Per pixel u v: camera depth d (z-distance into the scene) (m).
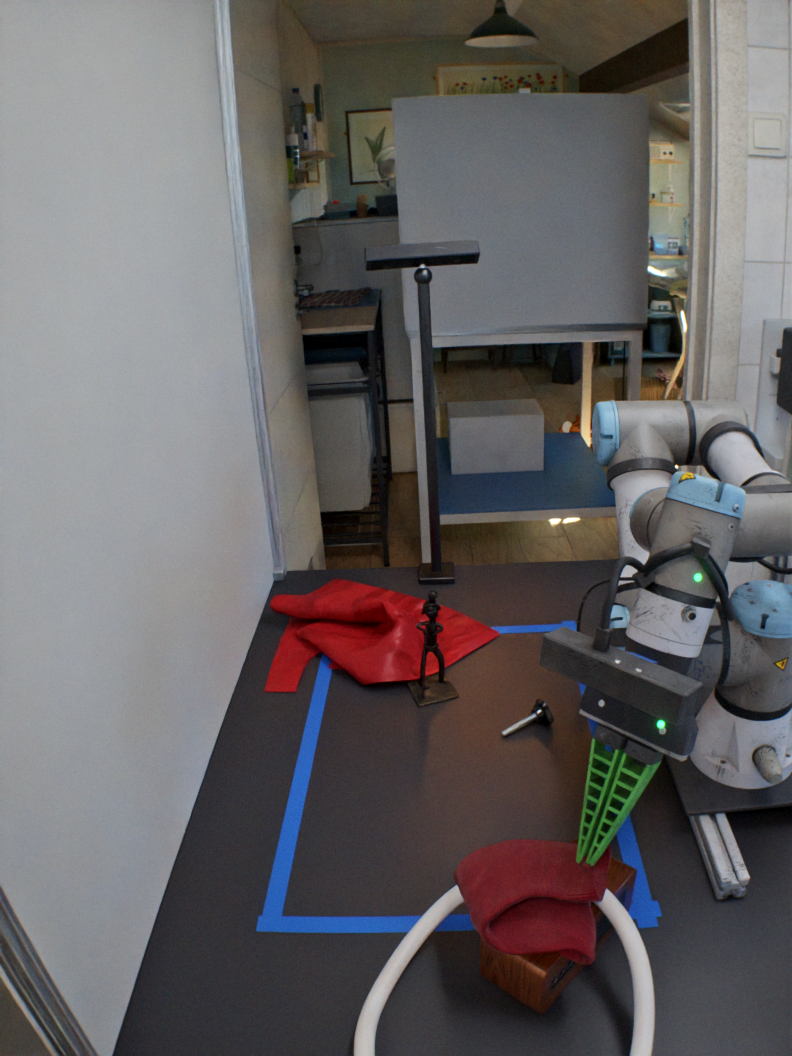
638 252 2.408
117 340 0.726
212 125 1.036
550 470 3.131
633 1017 0.608
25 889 0.501
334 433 2.807
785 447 1.416
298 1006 0.643
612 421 0.851
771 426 1.493
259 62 1.930
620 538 0.841
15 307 0.532
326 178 5.394
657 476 0.832
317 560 2.739
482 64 5.022
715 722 0.821
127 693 0.724
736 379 1.455
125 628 0.730
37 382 0.569
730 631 0.760
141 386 0.789
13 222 0.521
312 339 3.446
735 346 1.427
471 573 1.375
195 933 0.721
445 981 0.662
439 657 1.065
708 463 0.829
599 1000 0.629
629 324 2.514
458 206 2.363
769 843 0.772
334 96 5.142
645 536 0.665
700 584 0.589
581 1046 0.588
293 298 2.422
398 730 1.003
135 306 0.771
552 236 2.396
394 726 1.011
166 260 0.863
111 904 0.639
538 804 0.865
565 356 5.110
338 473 2.868
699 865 0.759
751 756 0.793
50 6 0.541
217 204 1.072
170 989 0.659
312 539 2.653
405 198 2.355
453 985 0.658
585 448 3.344
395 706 1.049
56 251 0.593
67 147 0.600
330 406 2.762
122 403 0.739
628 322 2.506
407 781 0.915
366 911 0.743
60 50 0.569
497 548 3.051
